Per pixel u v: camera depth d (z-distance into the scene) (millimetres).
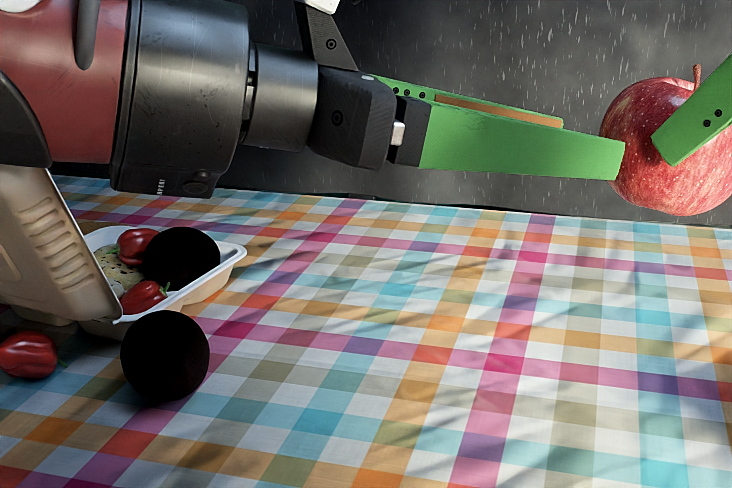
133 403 661
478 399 663
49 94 336
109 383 690
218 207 1107
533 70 1017
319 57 394
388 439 613
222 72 357
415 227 1030
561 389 676
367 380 691
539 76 1017
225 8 372
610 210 1047
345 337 762
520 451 598
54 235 624
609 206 1046
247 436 618
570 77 1007
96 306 677
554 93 1018
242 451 601
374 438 614
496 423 631
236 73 359
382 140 366
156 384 624
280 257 943
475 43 1035
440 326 781
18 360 671
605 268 906
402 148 377
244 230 1025
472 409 649
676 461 586
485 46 1032
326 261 931
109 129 352
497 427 626
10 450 604
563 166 418
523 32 1006
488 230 1018
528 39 1006
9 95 328
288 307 822
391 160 382
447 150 386
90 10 327
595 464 583
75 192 1173
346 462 588
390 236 1002
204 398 667
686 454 593
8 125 336
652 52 977
